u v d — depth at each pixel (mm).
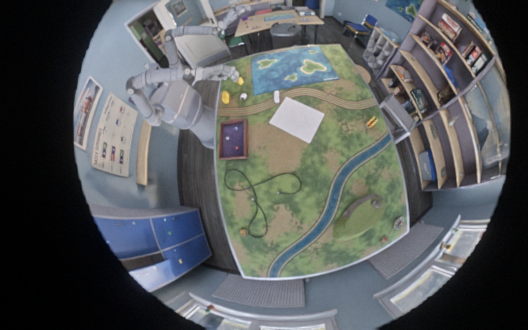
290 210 582
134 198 443
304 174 655
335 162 672
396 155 656
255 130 761
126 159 498
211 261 908
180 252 495
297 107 809
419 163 1275
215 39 1952
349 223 496
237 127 763
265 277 383
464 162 484
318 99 828
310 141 723
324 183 631
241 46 2583
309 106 810
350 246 464
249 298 354
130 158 573
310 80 888
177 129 1626
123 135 503
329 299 330
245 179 651
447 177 779
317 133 740
